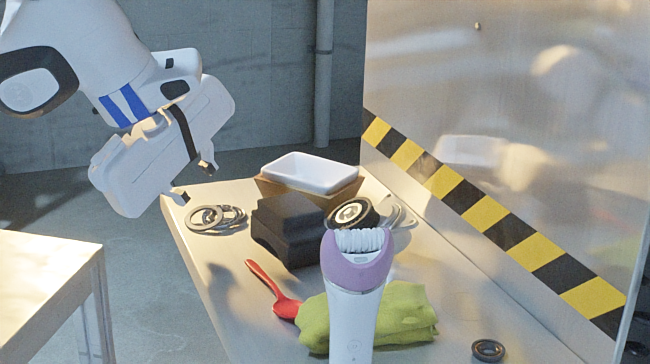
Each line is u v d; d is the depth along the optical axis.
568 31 0.699
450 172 0.943
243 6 3.580
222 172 3.568
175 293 2.562
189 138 0.907
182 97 0.892
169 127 0.875
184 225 0.986
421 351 0.744
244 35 3.637
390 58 1.062
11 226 2.975
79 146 3.547
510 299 0.838
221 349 2.275
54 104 0.805
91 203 3.205
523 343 0.759
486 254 0.886
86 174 3.497
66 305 0.939
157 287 2.594
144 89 0.819
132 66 0.809
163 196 1.069
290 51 3.754
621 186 0.657
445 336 0.769
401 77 1.038
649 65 0.606
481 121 0.863
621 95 0.643
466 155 0.903
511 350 0.747
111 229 2.986
